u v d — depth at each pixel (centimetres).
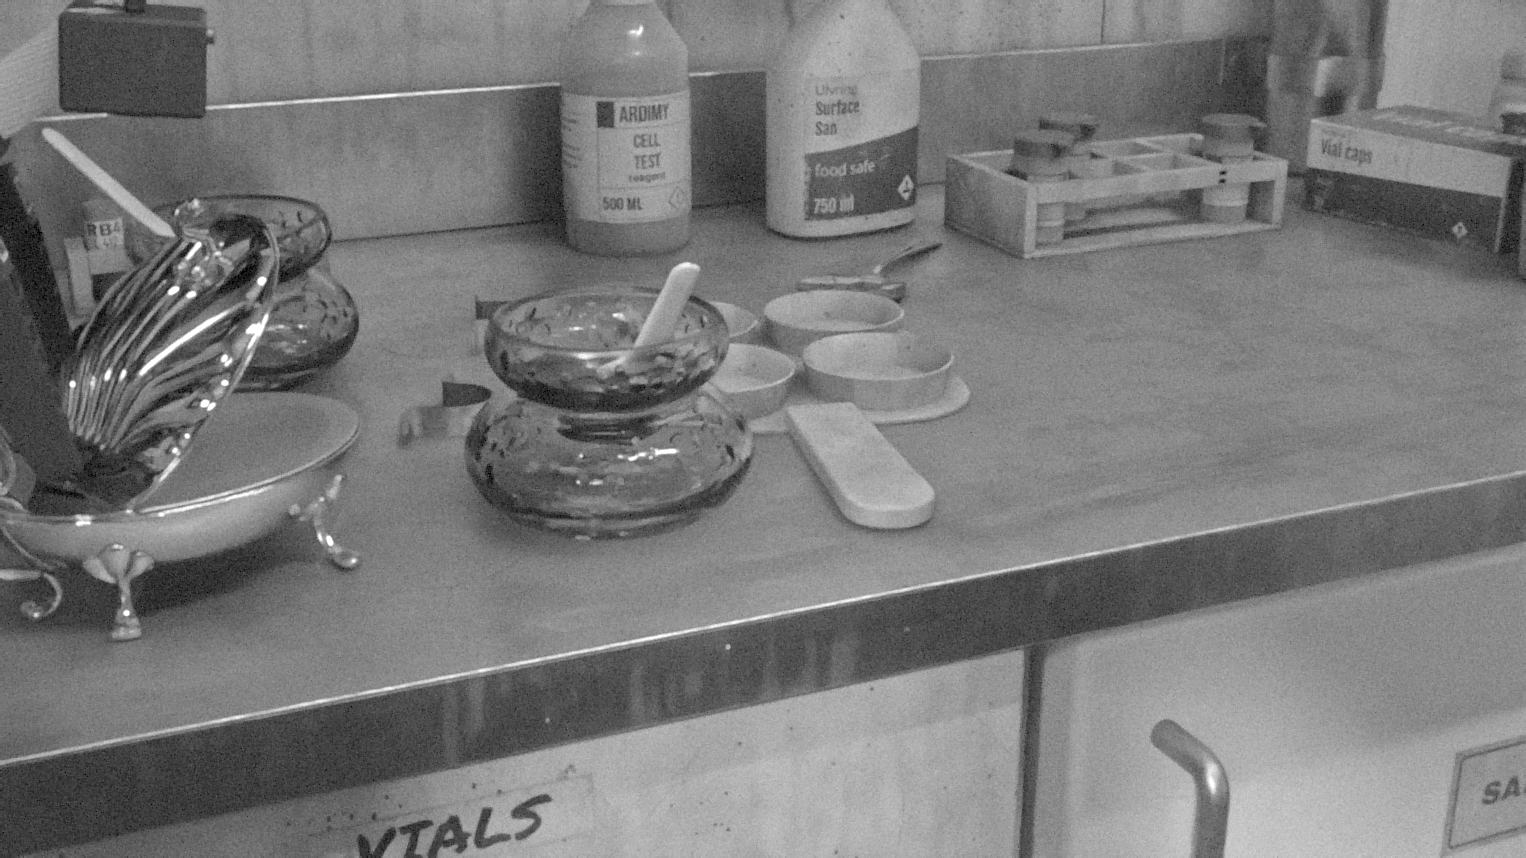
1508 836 92.1
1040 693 80.7
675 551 69.2
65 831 56.1
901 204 115.9
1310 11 127.5
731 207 122.4
